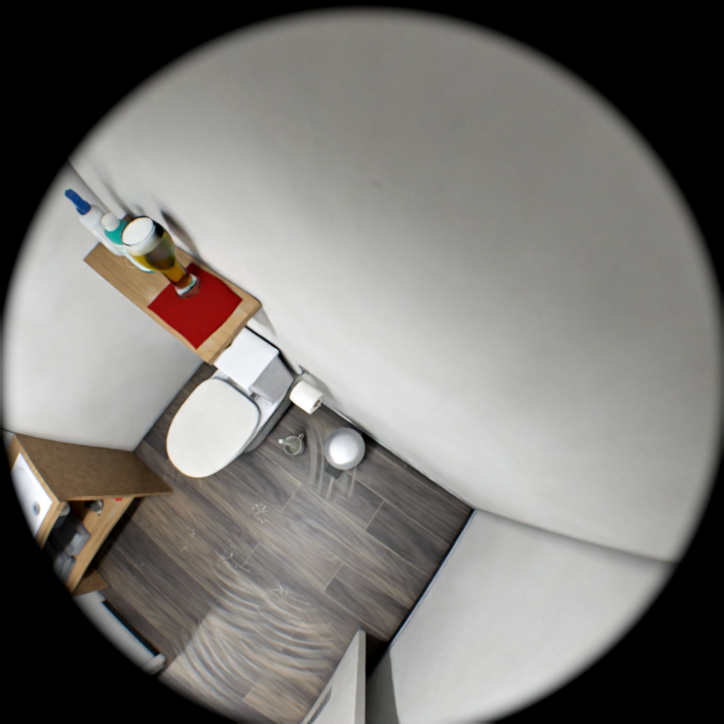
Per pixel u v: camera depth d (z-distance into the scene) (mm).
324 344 744
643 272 162
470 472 965
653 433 268
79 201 632
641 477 346
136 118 349
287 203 333
